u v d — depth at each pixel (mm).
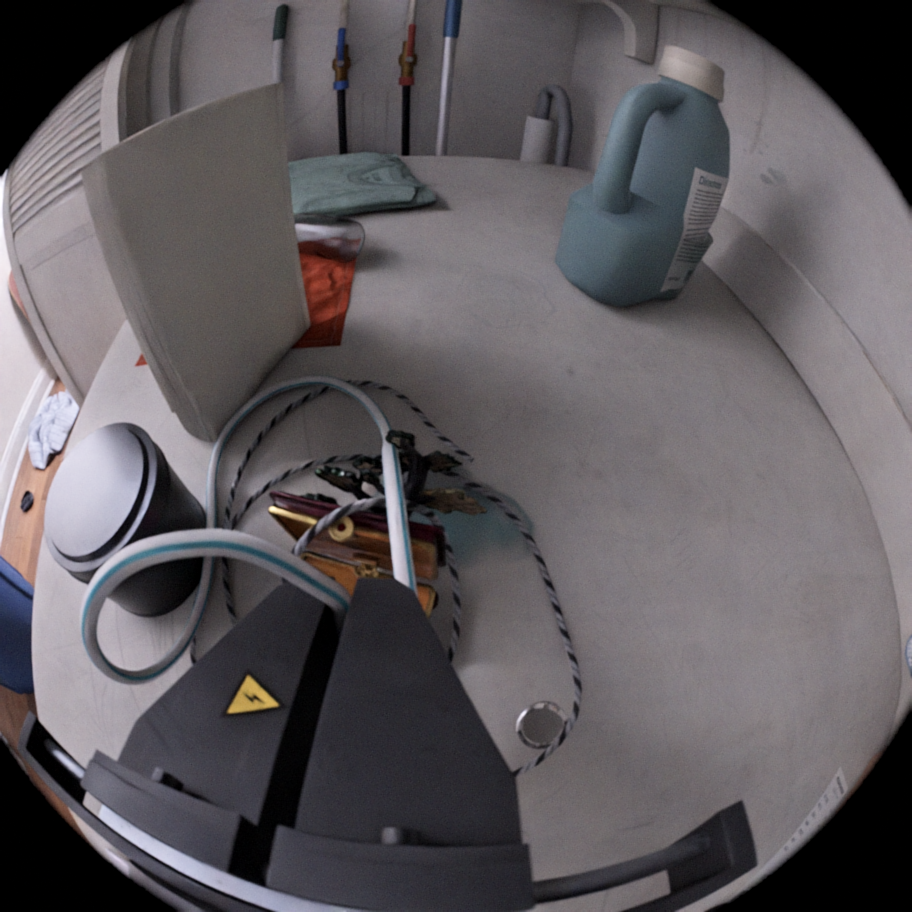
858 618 165
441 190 461
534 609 180
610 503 214
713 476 229
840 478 239
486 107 657
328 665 91
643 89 175
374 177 470
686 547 200
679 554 198
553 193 496
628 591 186
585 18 408
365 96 598
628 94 183
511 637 172
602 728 147
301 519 135
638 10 237
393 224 387
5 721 389
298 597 97
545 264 355
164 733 52
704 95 172
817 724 126
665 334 311
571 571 191
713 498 219
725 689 153
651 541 202
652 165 239
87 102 214
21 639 605
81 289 595
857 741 99
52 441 1171
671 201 249
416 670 76
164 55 288
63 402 1281
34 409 1275
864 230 164
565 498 214
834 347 253
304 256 341
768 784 111
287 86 530
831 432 271
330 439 226
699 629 173
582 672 163
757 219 322
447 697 69
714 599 182
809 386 299
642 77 389
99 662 77
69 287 575
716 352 307
